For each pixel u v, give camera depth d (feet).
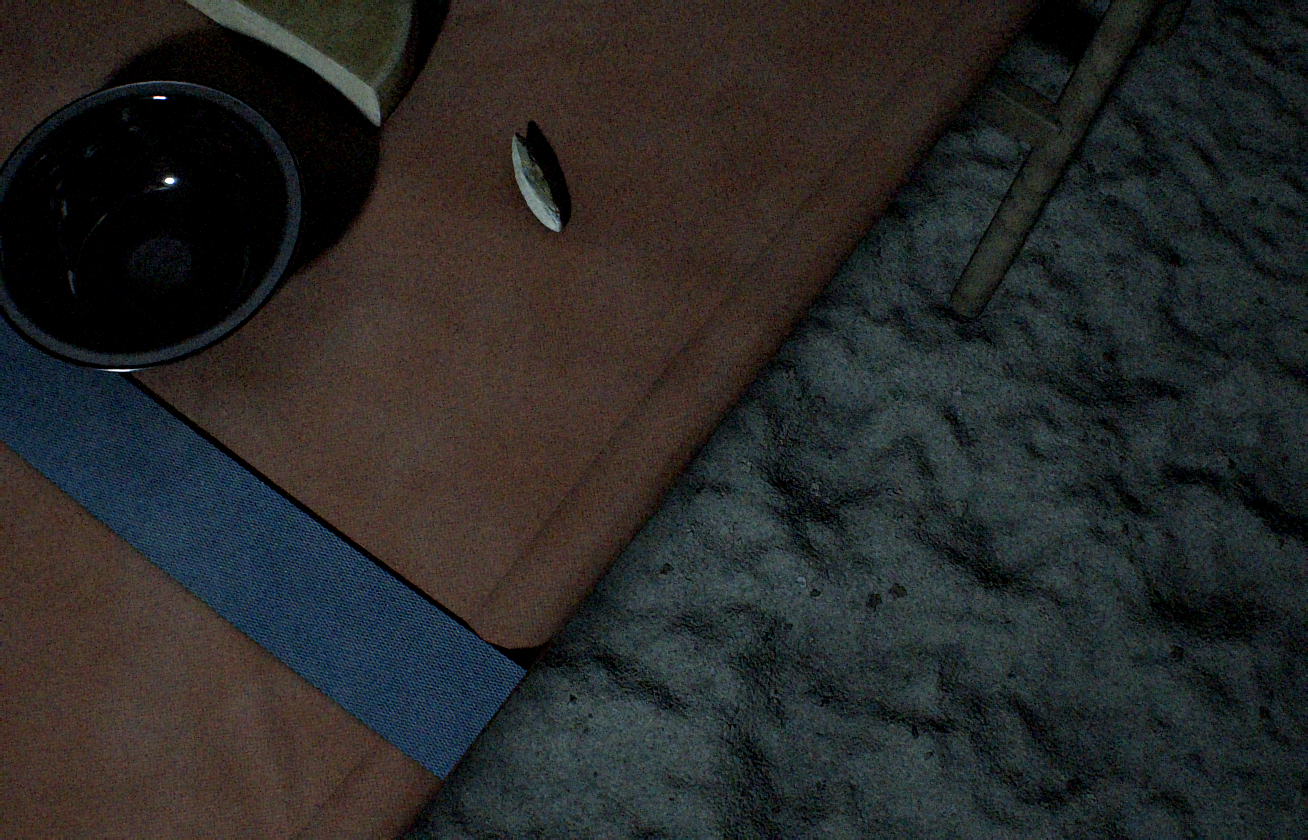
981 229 4.265
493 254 2.183
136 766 1.876
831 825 3.633
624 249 2.191
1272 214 4.366
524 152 2.198
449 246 2.185
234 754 1.888
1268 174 4.418
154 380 2.084
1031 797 3.687
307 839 1.846
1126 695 3.799
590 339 2.137
